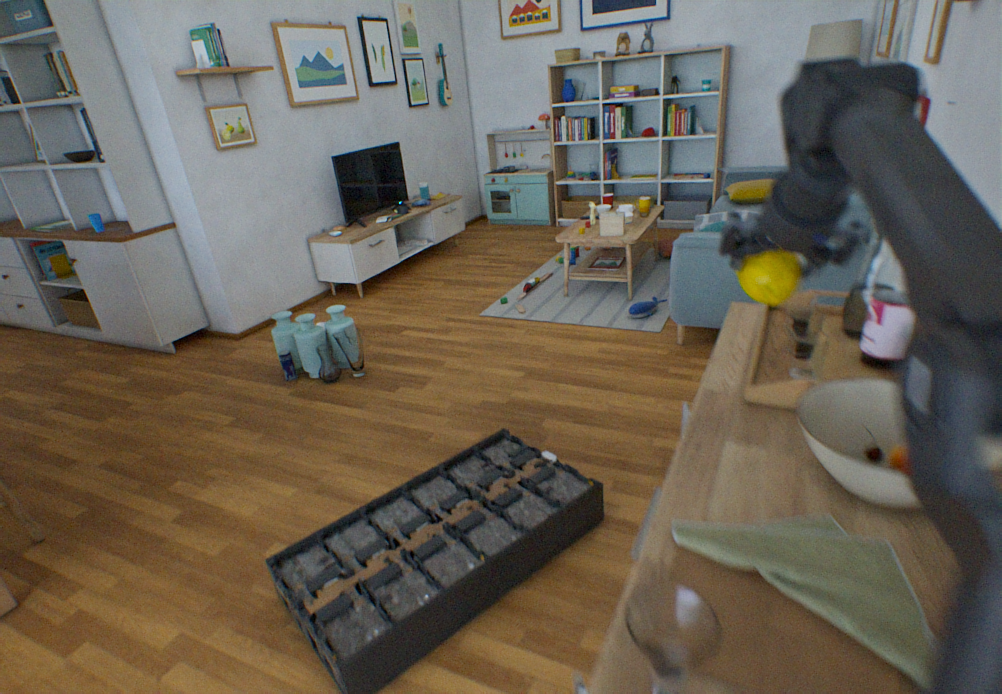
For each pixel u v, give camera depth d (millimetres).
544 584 1764
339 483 2315
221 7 3446
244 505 2242
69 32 2979
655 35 5046
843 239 624
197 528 2143
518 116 5878
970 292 293
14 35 3096
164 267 3578
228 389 3173
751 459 901
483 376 3041
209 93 3443
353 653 1423
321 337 3124
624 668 607
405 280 4685
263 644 1658
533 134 5878
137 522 2206
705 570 708
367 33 4540
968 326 288
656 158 5474
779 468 876
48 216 4001
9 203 4277
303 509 2188
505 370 3081
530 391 2852
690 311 2968
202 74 3325
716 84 5000
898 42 2665
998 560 263
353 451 2513
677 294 2959
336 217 4508
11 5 3041
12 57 3245
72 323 4103
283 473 2411
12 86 3464
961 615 296
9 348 4075
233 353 3628
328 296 4490
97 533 2168
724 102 4925
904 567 691
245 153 3712
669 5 4882
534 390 2857
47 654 1693
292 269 4175
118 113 3235
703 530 770
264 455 2547
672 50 5040
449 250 5407
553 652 1554
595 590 1727
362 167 4441
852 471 741
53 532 2196
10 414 3134
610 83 5307
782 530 759
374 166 4562
